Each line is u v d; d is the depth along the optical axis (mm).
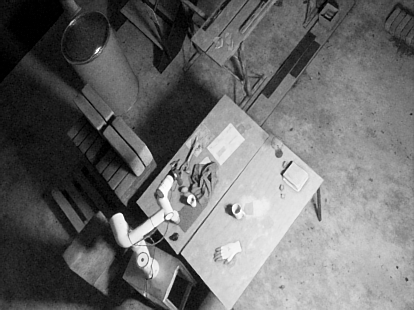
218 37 4674
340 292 4299
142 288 4100
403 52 5072
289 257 4533
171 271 4095
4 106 6195
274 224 3901
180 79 5662
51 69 6242
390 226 4414
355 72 5122
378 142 4755
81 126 4732
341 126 4920
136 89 5684
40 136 5853
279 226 3884
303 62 5284
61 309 4904
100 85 5216
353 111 4952
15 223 5451
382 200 4524
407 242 4323
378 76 5036
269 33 5600
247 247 3883
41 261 5178
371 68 5093
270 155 4148
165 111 5537
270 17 5687
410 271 4223
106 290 4421
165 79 5717
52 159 5673
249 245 3885
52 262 5140
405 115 4795
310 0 5638
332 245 4478
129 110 5671
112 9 6391
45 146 5774
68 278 5020
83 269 3988
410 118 4770
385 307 4160
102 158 4522
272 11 5714
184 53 5798
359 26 5332
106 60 5036
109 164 4478
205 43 4688
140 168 4301
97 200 5128
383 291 4214
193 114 5426
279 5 5723
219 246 3944
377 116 4865
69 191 5261
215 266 3887
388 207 4485
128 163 4176
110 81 5232
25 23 6240
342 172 4728
